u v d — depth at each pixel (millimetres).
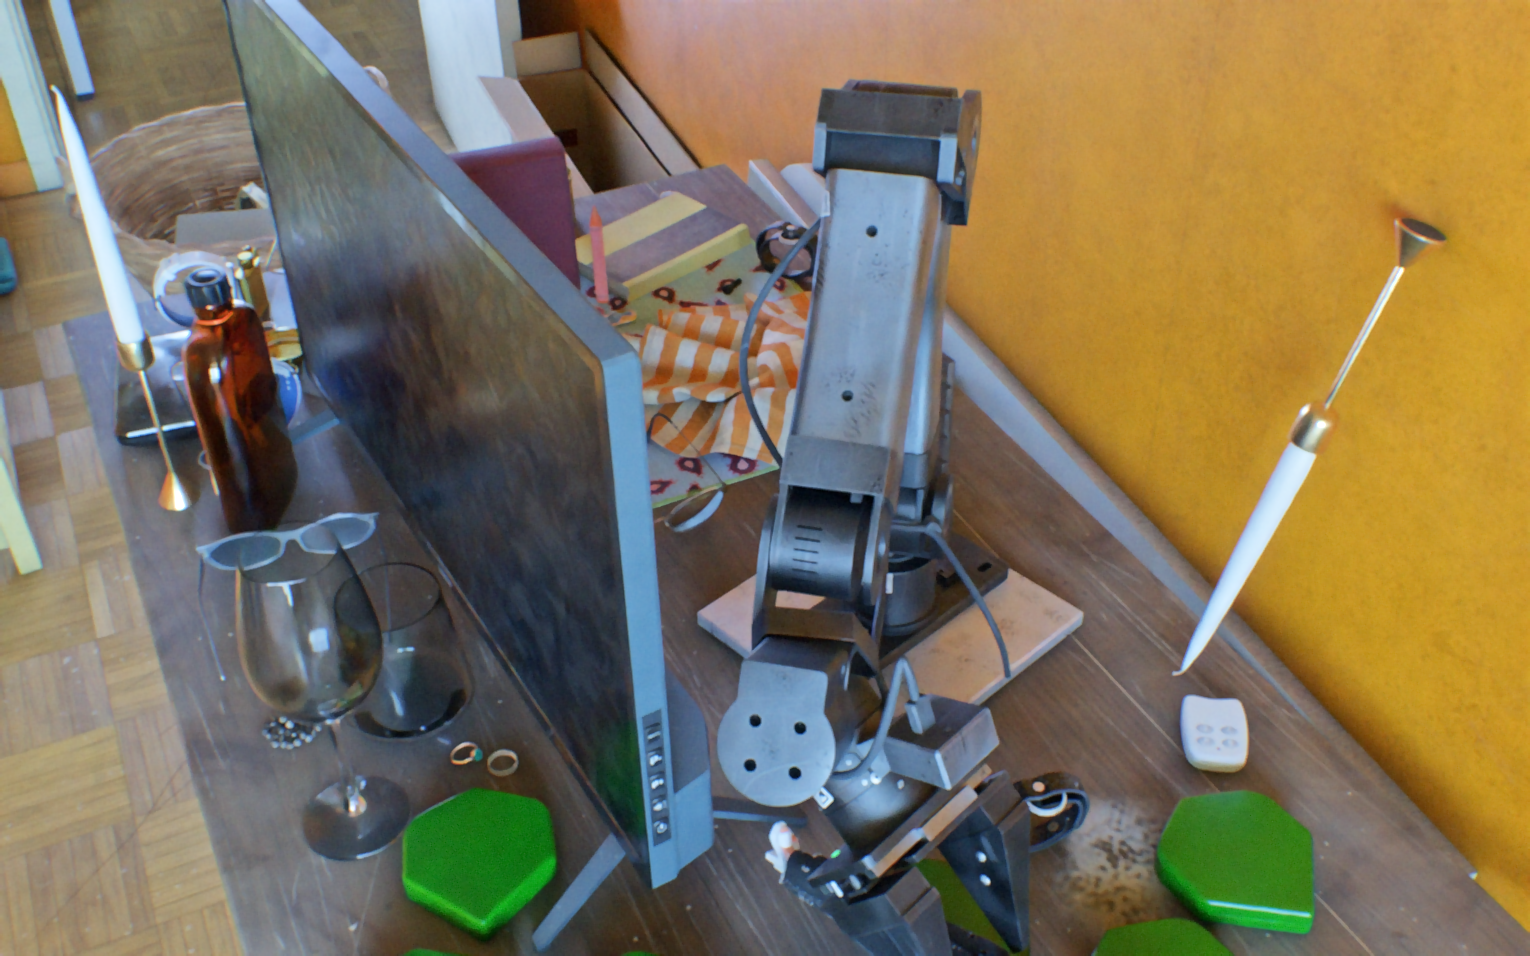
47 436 2704
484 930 980
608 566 825
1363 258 1061
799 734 799
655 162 2520
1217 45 1151
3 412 2577
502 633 1078
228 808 1075
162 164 2968
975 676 1145
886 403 870
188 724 1135
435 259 920
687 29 2276
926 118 873
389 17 4104
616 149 2722
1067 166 1388
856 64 1755
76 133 1139
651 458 1369
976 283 1609
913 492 1082
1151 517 1398
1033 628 1183
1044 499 1322
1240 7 1117
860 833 870
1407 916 996
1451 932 986
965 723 812
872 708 879
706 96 2269
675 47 2349
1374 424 1091
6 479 2332
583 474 811
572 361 768
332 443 1394
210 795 1084
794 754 799
